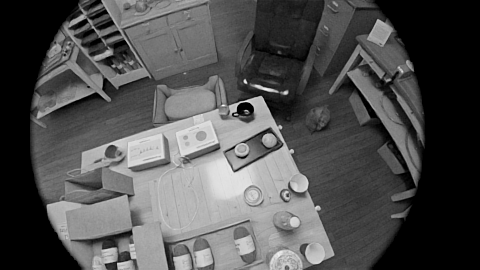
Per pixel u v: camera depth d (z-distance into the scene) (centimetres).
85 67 214.8
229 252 73.1
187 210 82.4
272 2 120.9
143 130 195.6
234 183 86.0
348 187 150.2
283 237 73.8
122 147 100.5
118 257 69.3
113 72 224.5
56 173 182.0
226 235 76.2
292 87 135.3
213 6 294.6
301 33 129.0
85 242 73.3
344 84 198.7
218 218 79.8
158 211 83.2
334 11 145.1
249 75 145.0
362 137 168.9
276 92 136.4
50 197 169.2
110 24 167.9
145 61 196.6
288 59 153.6
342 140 169.8
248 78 143.8
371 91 147.9
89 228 66.1
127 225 66.2
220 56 235.1
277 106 182.0
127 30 158.4
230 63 227.8
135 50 194.1
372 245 126.2
